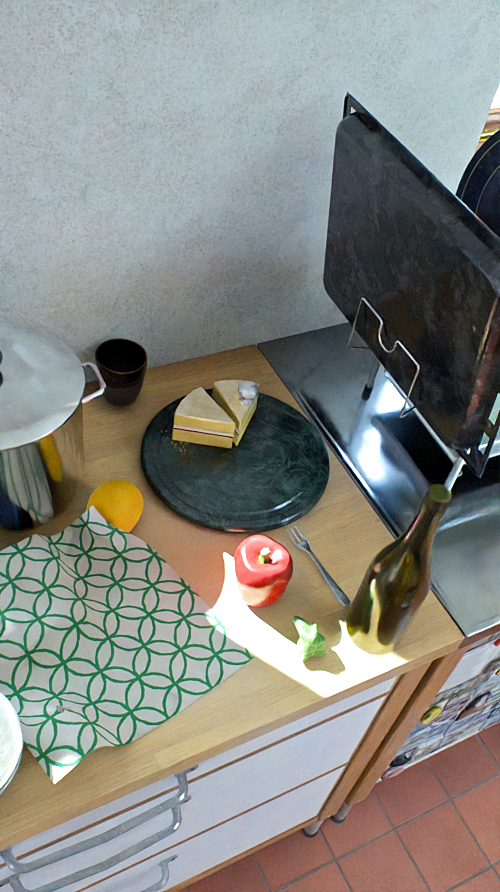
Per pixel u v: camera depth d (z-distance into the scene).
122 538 1.155
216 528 1.207
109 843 1.169
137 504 1.168
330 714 1.200
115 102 1.055
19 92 0.990
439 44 1.218
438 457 1.386
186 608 1.127
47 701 1.002
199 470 1.267
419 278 1.106
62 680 1.036
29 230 1.133
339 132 1.172
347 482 1.321
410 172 1.077
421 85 1.259
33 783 0.953
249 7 1.043
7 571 1.081
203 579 1.165
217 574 1.174
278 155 1.232
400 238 1.116
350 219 1.231
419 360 1.182
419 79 1.249
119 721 1.011
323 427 1.395
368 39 1.157
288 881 1.755
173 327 1.394
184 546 1.198
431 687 1.324
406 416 1.442
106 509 1.143
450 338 1.085
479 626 1.174
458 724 1.741
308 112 1.201
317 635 1.084
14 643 1.019
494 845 1.861
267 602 1.126
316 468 1.304
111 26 0.983
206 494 1.237
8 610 1.047
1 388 1.043
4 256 1.145
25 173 1.069
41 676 1.029
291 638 1.122
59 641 1.041
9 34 0.937
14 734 0.929
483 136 1.682
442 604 1.194
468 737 2.024
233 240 1.314
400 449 1.387
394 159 1.096
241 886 1.736
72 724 0.959
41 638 1.032
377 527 1.268
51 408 1.046
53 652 1.038
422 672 1.236
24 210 1.108
